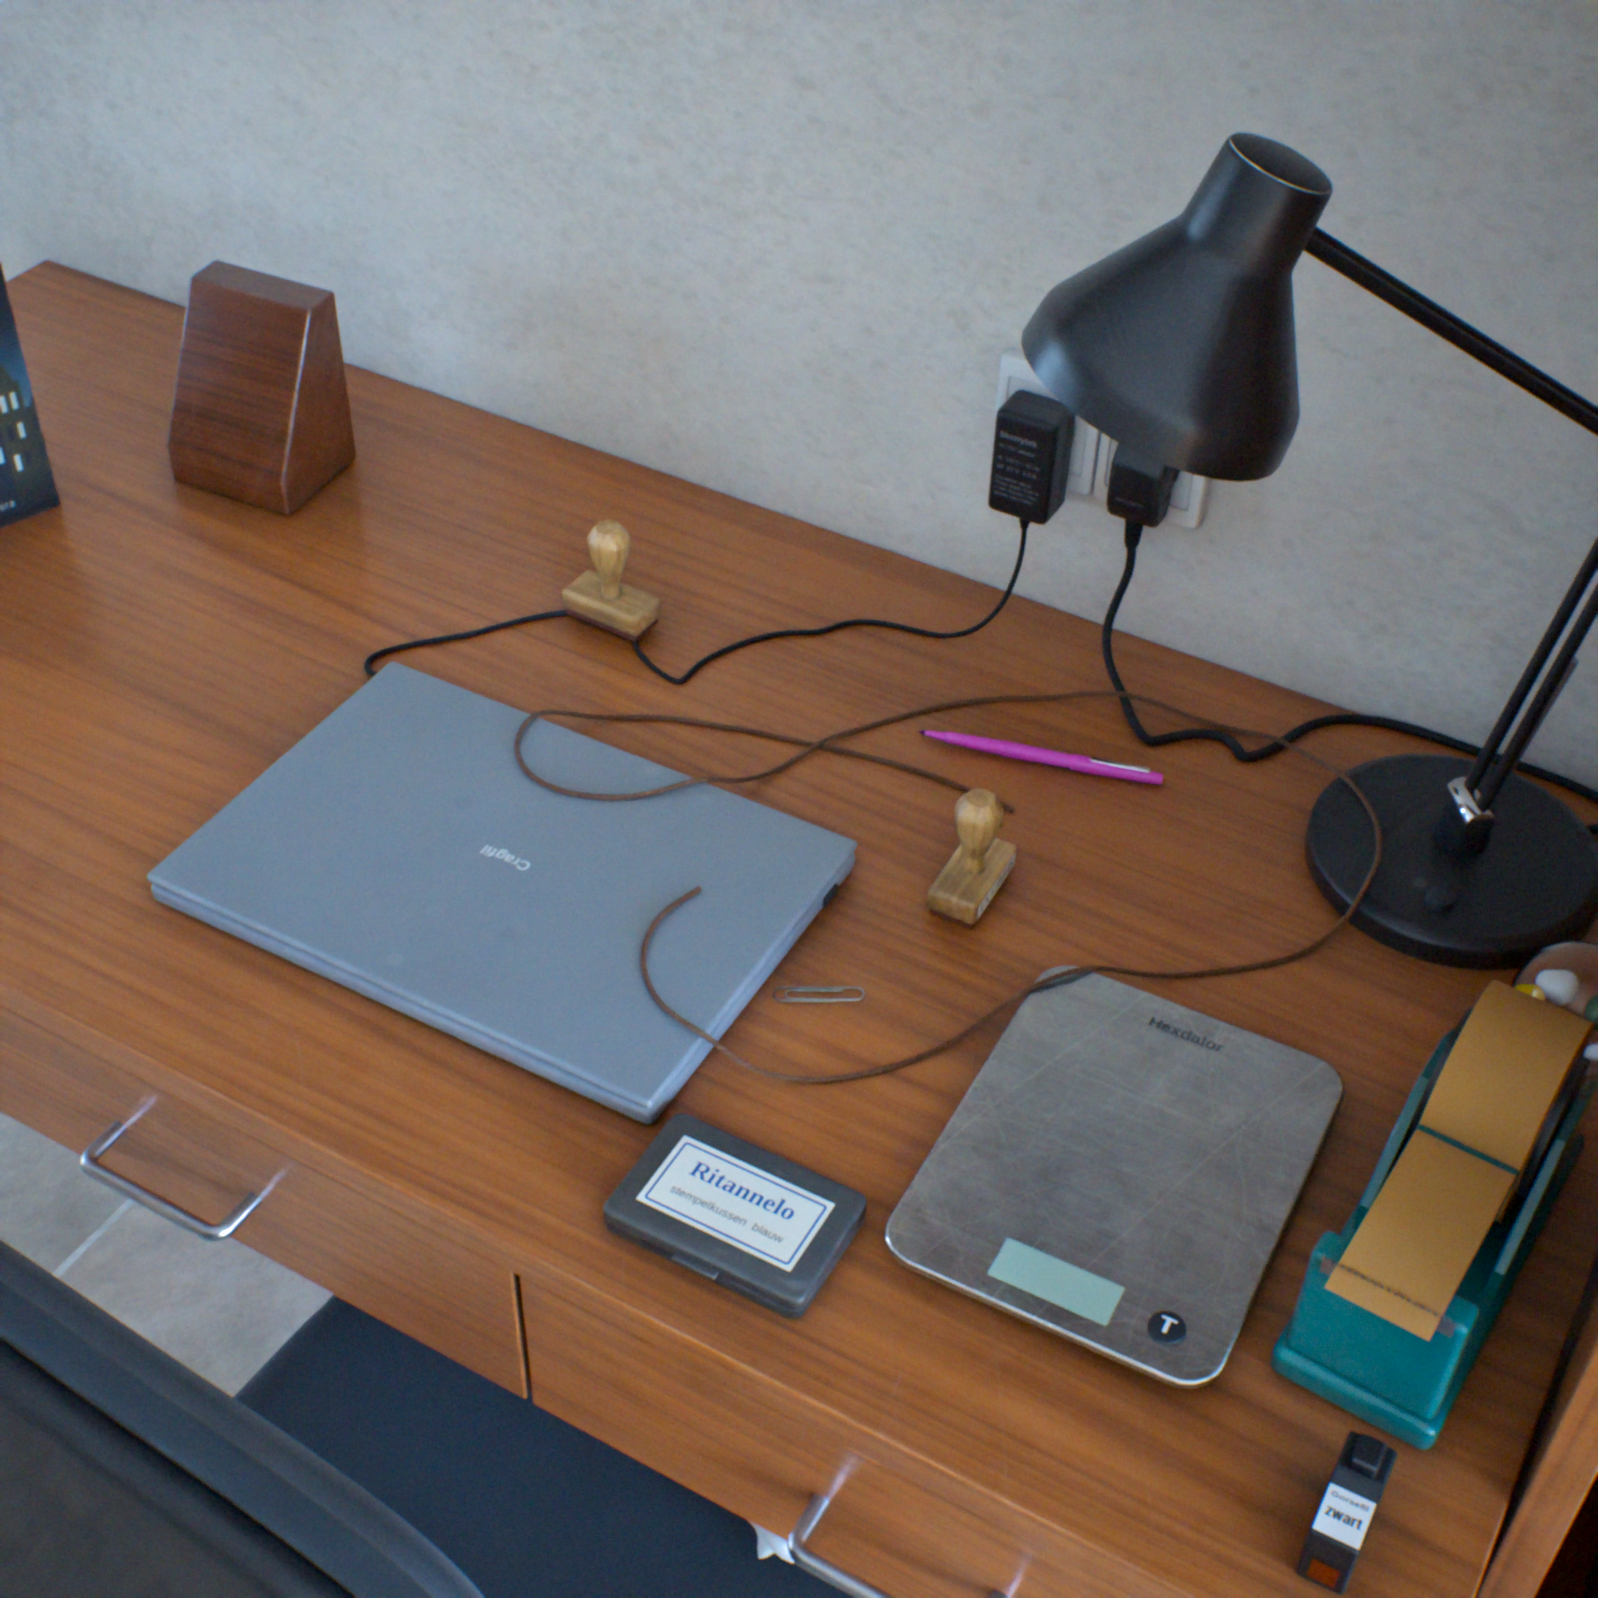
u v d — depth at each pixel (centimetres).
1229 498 130.4
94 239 170.5
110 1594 89.4
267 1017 113.2
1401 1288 90.7
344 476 151.9
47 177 169.0
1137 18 115.6
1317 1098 108.4
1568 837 123.5
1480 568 124.5
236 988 114.7
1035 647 138.8
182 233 164.8
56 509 148.0
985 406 135.7
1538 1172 98.2
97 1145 116.3
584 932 115.2
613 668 136.2
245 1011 113.5
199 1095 110.2
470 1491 128.9
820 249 135.1
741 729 131.5
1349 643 132.1
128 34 155.3
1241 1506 93.2
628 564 144.7
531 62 138.2
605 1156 106.8
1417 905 118.9
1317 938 119.5
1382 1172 100.6
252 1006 113.7
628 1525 127.4
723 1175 103.9
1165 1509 93.0
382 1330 136.7
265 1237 116.7
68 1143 123.0
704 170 136.2
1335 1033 114.1
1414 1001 116.0
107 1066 114.3
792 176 133.0
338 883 117.6
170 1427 83.0
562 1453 130.9
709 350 144.6
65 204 169.8
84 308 168.8
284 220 158.2
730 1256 100.4
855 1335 99.3
